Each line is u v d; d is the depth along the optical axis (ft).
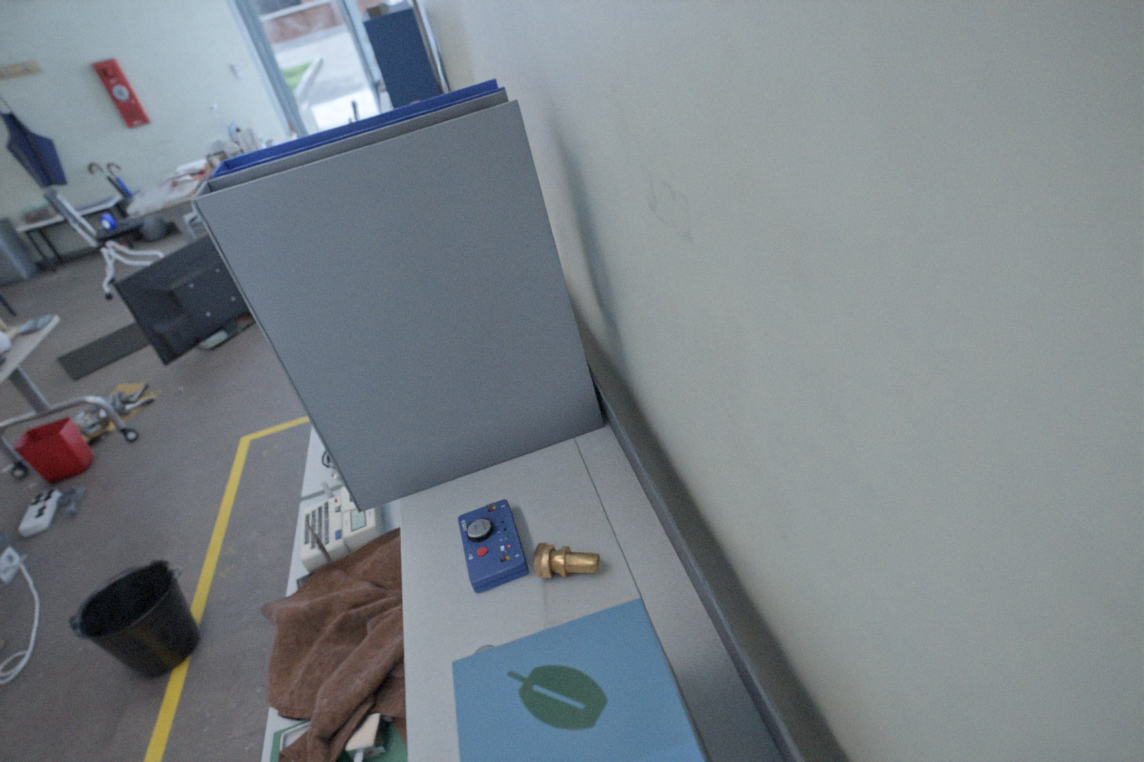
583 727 1.286
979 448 0.643
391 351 2.078
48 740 7.664
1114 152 0.429
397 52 7.713
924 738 0.986
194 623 8.235
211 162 18.939
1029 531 0.615
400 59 7.750
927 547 0.795
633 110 1.340
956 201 0.566
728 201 1.023
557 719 1.310
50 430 12.299
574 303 3.231
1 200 23.813
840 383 0.866
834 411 0.909
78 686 8.168
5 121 22.674
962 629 0.782
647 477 1.943
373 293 1.986
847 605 1.099
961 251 0.579
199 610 8.682
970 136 0.530
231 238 1.840
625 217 1.682
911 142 0.596
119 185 24.224
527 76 2.445
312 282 1.936
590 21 1.437
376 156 1.822
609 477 2.160
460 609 1.880
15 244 23.951
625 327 2.152
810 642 1.359
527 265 2.044
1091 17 0.421
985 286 0.566
